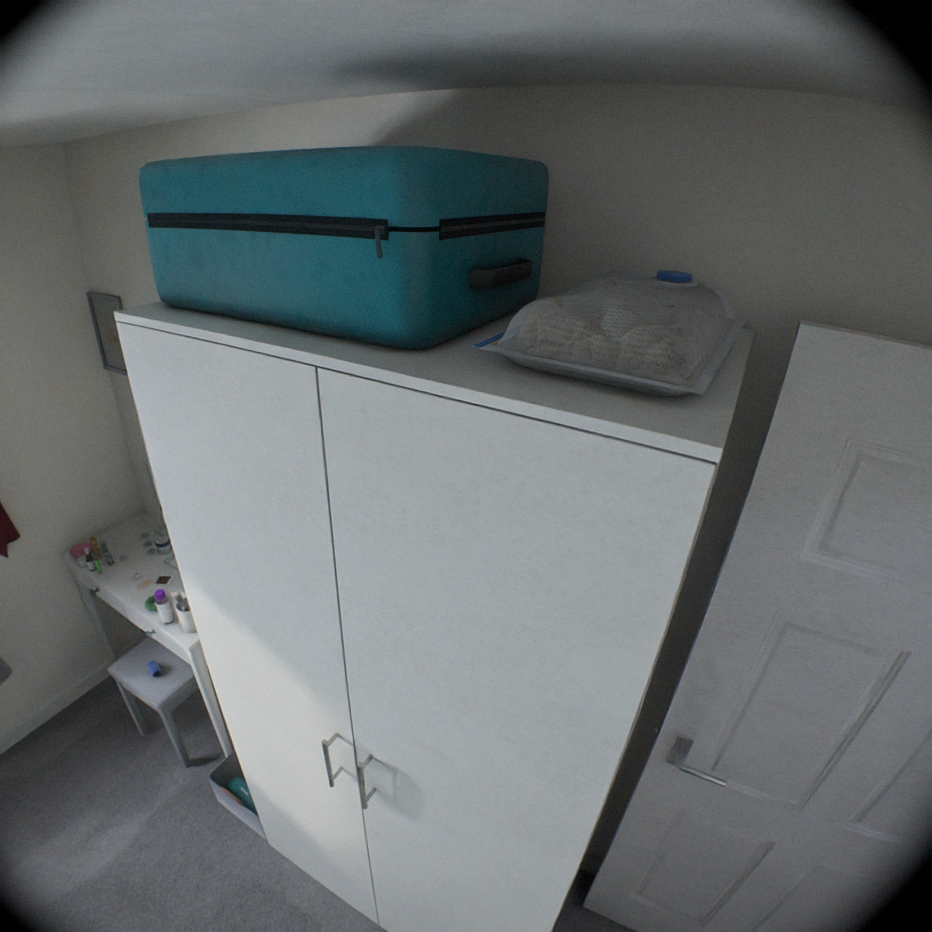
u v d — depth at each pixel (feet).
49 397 6.530
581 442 1.819
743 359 2.426
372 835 4.194
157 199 2.724
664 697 4.456
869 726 3.114
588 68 2.513
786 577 3.030
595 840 5.787
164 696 6.399
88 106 3.361
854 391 2.476
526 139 3.241
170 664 6.815
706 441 1.620
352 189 2.099
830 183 2.526
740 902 4.381
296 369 2.401
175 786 6.770
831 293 2.736
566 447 1.857
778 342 2.982
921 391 2.318
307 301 2.464
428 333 2.307
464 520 2.244
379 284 2.220
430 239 2.123
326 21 1.828
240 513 3.151
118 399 7.312
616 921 5.468
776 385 3.080
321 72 2.790
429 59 2.480
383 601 2.769
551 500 1.978
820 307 2.793
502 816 3.050
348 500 2.585
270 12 1.686
